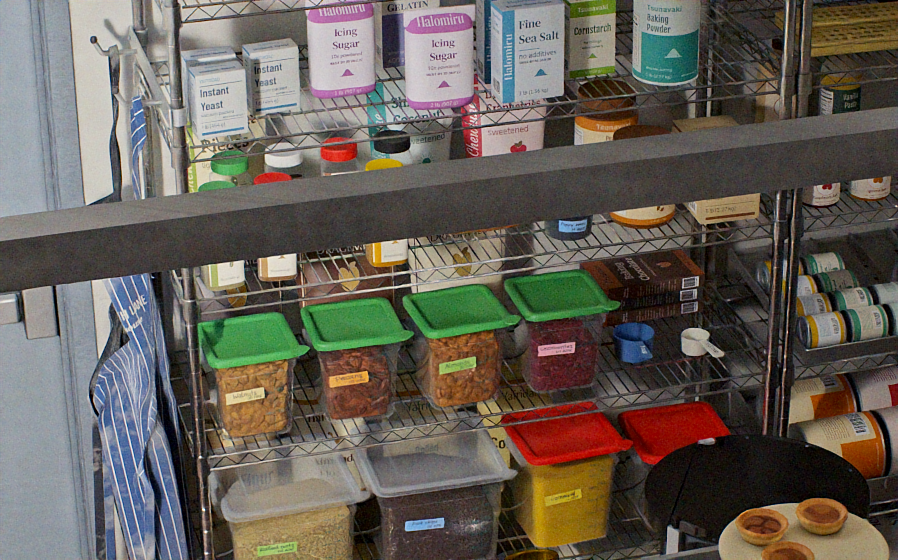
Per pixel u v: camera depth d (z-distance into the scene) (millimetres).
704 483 4371
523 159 1753
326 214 1698
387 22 4563
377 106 4750
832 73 4572
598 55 4541
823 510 3302
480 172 1733
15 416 5094
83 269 1663
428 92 4384
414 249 4897
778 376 4842
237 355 4533
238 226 1683
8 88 4772
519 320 4634
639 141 1782
